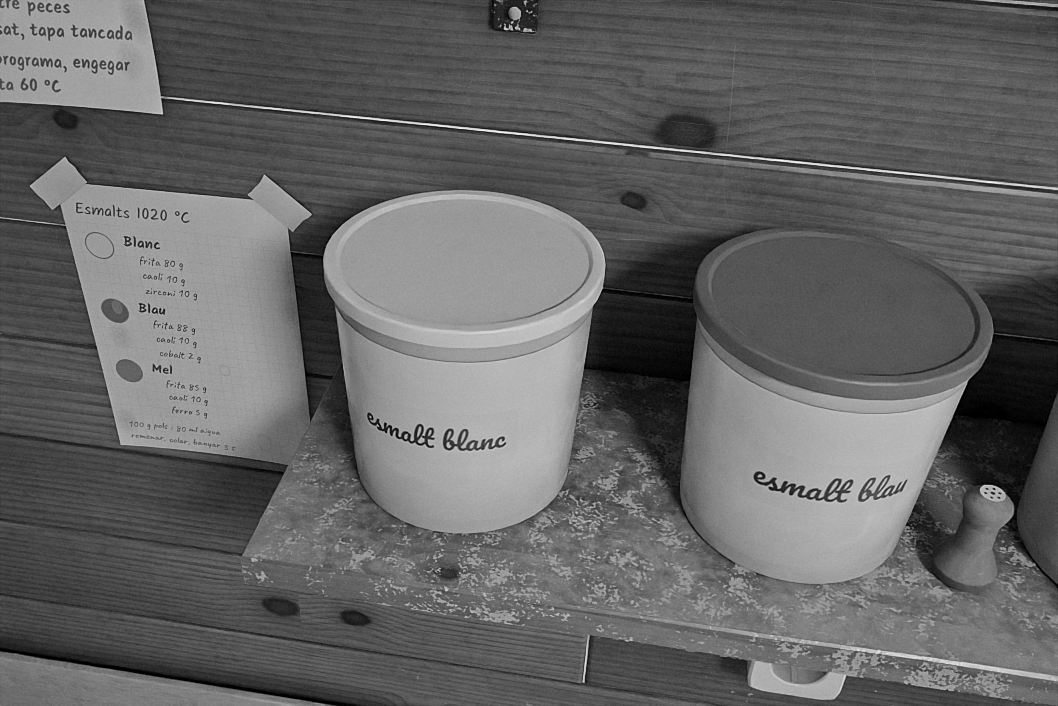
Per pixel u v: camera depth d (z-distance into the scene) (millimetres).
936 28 519
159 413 750
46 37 596
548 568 527
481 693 882
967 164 556
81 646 932
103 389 748
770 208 589
